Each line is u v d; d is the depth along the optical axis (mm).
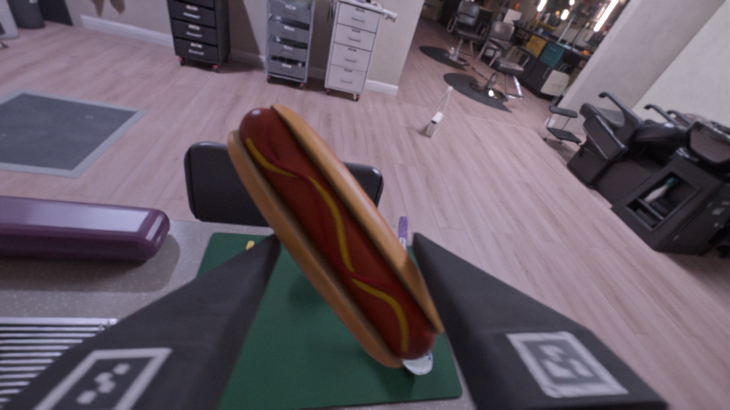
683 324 1779
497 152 3004
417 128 2947
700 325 1811
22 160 1452
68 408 59
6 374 348
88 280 413
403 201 1989
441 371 439
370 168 628
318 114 2629
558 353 76
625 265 2086
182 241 495
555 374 70
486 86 4627
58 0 2567
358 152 2316
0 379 320
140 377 67
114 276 426
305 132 144
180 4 2348
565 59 4853
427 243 144
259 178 141
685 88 3474
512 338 81
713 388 1481
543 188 2661
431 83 4260
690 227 2230
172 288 434
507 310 93
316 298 476
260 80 2856
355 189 144
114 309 394
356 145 2390
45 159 1492
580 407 64
